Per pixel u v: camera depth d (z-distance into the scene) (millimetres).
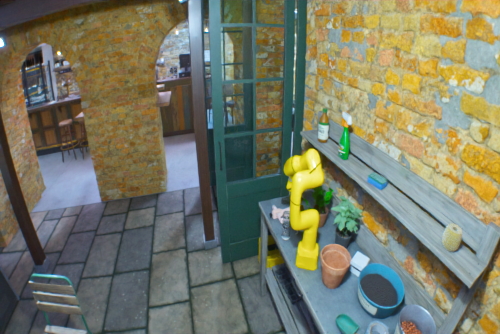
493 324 602
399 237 1178
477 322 682
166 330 1822
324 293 1153
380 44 1177
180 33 7315
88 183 3865
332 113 1742
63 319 1701
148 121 3302
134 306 1981
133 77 3040
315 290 1174
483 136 671
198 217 3189
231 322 1932
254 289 2236
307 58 1983
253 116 2097
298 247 1340
